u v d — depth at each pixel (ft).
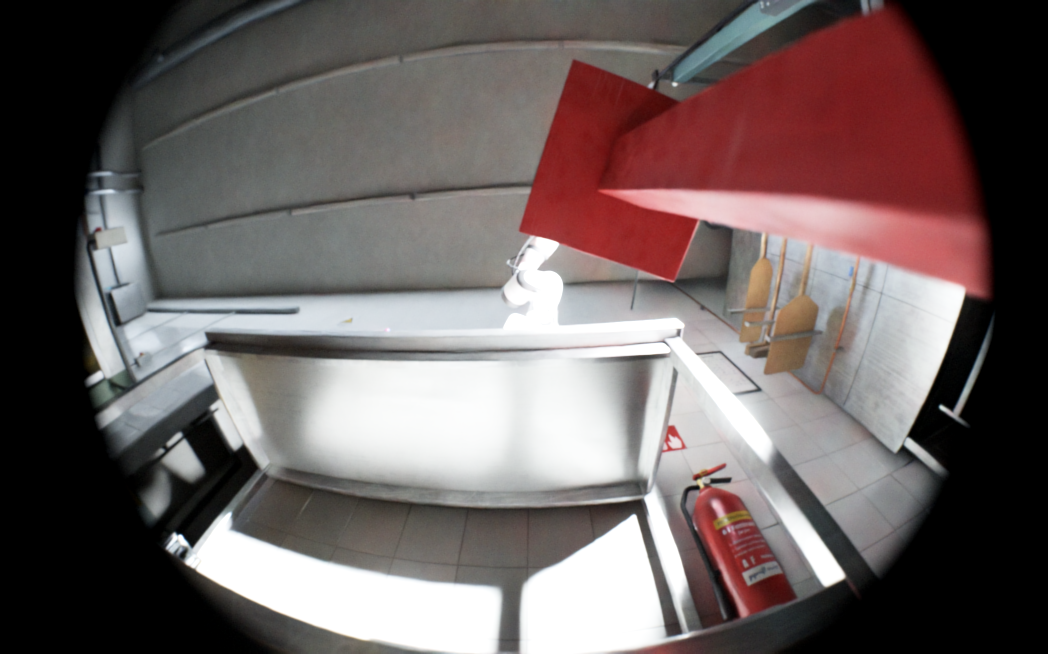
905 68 0.192
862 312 3.205
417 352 2.396
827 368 3.821
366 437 2.724
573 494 2.858
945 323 1.932
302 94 8.646
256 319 8.141
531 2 8.012
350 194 9.750
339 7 7.776
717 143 0.627
